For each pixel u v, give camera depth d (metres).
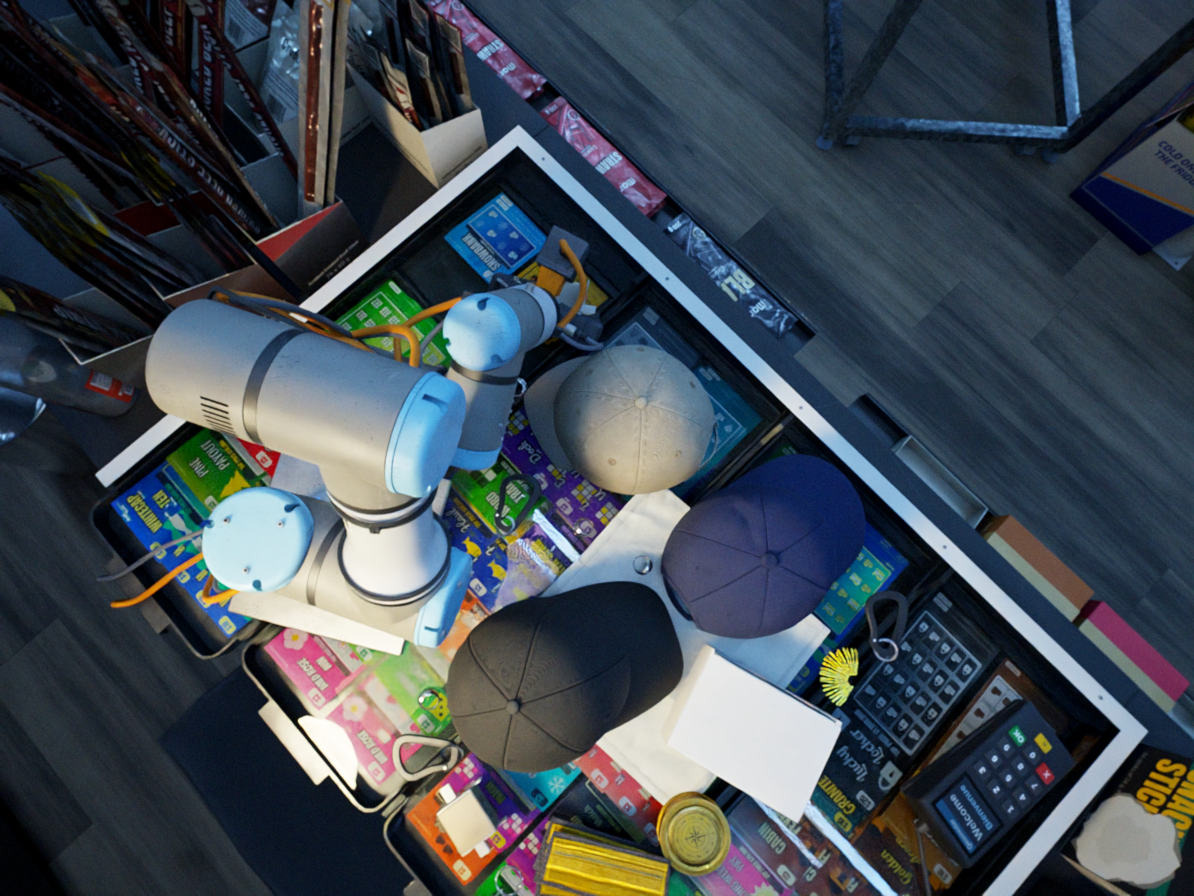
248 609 0.716
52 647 1.674
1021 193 1.932
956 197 1.928
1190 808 0.650
